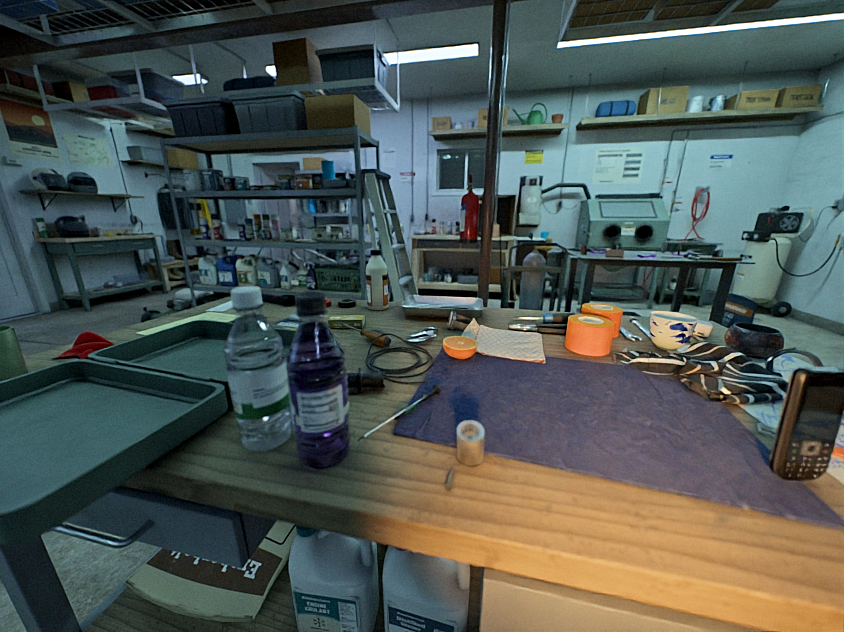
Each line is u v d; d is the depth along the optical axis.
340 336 0.779
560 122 4.119
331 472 0.363
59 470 0.344
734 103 3.691
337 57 2.806
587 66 3.615
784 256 3.666
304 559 0.653
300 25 2.410
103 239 3.993
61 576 1.031
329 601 0.654
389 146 4.853
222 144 2.794
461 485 0.346
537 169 4.512
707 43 3.133
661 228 3.854
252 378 0.364
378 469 0.367
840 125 3.380
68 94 3.773
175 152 5.068
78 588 0.997
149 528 0.449
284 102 2.396
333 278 2.748
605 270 4.679
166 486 0.369
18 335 3.125
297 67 2.923
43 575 0.645
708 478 0.351
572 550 0.278
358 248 2.534
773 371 0.574
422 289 5.210
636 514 0.312
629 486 0.345
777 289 3.995
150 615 0.745
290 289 2.849
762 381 0.519
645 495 0.334
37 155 3.717
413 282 2.997
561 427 0.435
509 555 0.288
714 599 0.256
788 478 0.345
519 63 3.550
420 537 0.306
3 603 0.958
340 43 3.157
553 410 0.474
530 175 4.551
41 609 0.645
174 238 5.395
